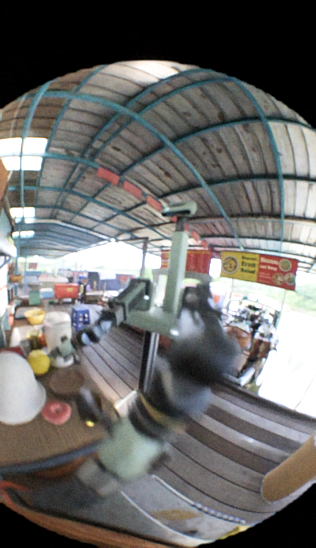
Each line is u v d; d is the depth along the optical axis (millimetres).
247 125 442
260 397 1332
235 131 593
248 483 386
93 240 6400
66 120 559
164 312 886
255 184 1225
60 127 631
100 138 989
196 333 117
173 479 576
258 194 1379
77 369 602
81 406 135
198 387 118
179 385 116
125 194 2357
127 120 730
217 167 1210
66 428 305
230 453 735
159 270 1008
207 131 701
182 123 699
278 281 2524
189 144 986
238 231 2683
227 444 837
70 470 318
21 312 1402
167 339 2364
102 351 2359
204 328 121
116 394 1468
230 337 124
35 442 219
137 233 4602
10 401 256
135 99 423
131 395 1189
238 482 432
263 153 679
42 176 1497
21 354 555
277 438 714
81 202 2770
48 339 551
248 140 620
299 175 621
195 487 487
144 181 1884
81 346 503
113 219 3685
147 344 1130
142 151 1222
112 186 2114
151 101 462
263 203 1482
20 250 9222
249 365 2217
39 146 818
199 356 112
